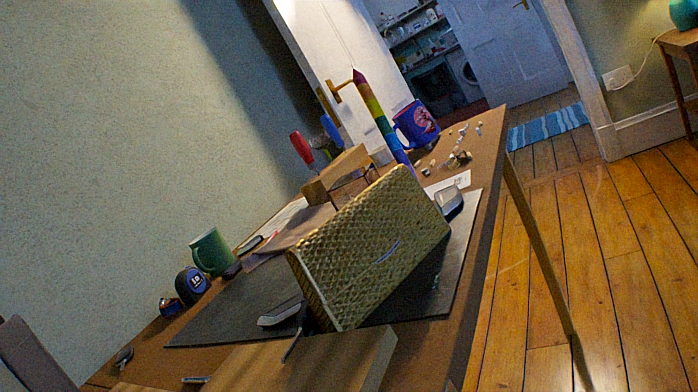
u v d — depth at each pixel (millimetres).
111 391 483
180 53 1138
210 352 492
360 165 1061
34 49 759
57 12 825
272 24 1595
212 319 601
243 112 1293
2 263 608
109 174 852
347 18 1841
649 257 1144
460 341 287
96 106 867
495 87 4102
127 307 794
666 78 1580
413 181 435
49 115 762
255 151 1284
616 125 1774
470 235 416
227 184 1144
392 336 315
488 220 451
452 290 338
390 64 2059
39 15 782
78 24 870
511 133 3261
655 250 1152
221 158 1155
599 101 1757
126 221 856
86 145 822
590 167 1942
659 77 1594
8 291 603
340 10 1807
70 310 692
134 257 846
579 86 1806
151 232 900
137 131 946
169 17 1138
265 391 313
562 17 1665
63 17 837
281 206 1304
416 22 6036
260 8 1559
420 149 964
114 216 835
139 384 506
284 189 1343
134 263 841
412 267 413
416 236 424
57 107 782
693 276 960
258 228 1145
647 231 1257
